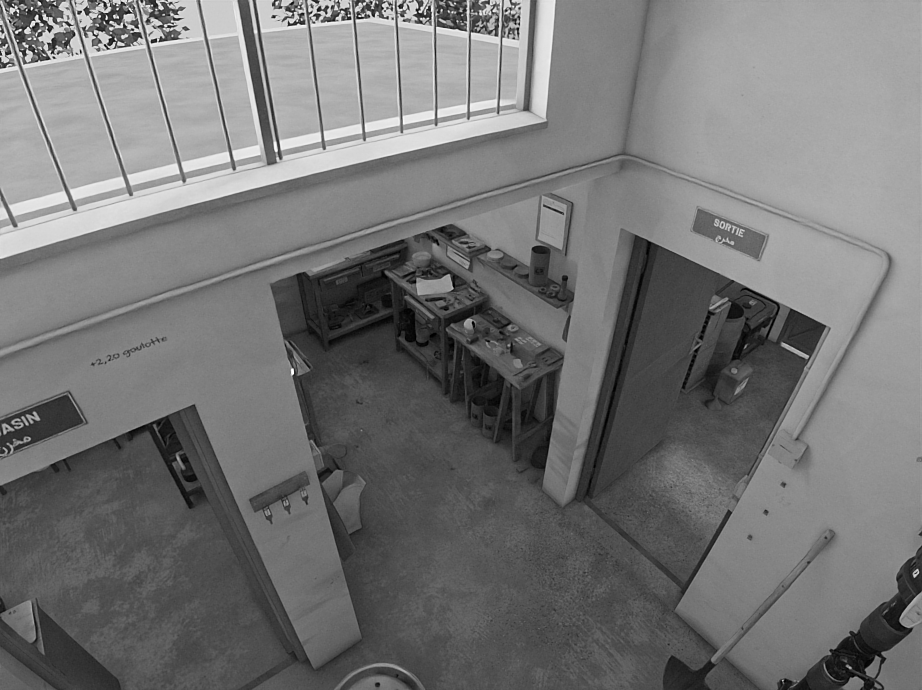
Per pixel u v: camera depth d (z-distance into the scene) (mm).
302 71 2412
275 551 2071
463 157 1685
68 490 3667
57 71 2750
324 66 2506
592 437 3281
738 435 4145
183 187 1284
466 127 1694
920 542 1717
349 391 4557
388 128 1637
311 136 1565
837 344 1753
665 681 2631
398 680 2535
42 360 1197
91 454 3946
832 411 1849
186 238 1279
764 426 4220
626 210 2290
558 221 3262
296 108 1843
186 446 1765
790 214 1711
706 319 4089
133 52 3163
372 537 3440
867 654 1776
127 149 1508
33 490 3652
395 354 4961
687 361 3582
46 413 1257
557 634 2935
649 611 3031
